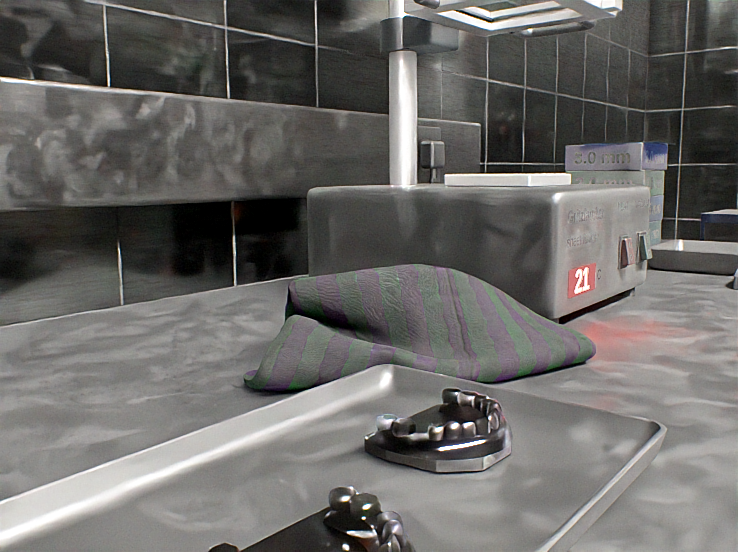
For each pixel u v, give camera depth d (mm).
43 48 618
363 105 971
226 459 315
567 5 645
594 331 574
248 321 626
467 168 1117
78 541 246
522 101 1343
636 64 1831
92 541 246
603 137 1691
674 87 1862
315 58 889
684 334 561
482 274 600
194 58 745
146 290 723
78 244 660
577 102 1550
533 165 1404
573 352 459
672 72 1861
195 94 750
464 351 446
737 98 1769
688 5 1816
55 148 588
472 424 301
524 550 238
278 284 833
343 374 412
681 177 1878
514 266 579
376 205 667
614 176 1164
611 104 1714
